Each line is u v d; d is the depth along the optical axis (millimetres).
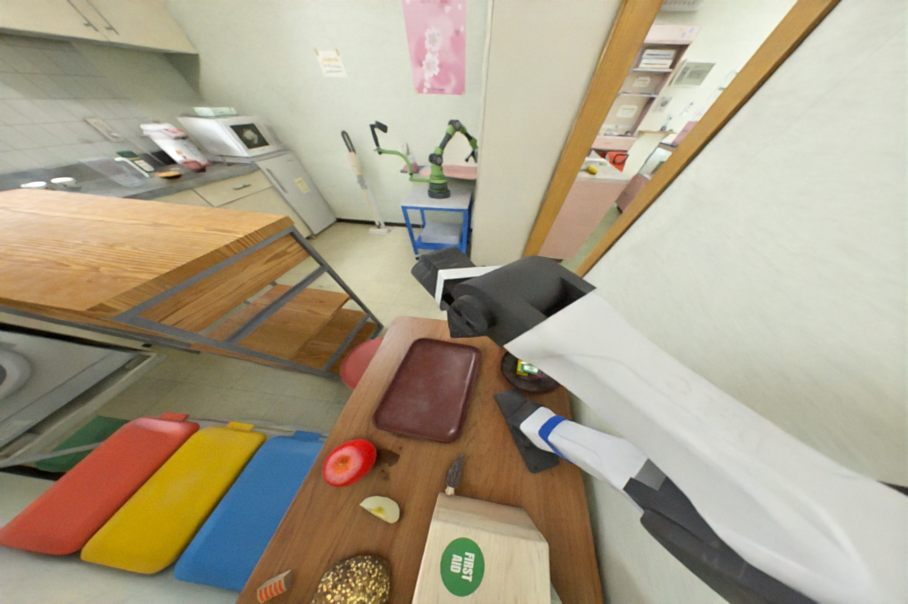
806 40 214
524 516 338
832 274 171
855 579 68
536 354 120
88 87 1159
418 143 1680
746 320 220
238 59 1364
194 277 462
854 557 69
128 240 491
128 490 547
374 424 439
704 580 125
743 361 217
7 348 815
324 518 354
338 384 1138
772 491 78
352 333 1104
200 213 604
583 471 441
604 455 200
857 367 153
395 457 416
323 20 1181
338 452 363
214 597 447
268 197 1707
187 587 461
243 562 467
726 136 276
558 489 388
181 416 685
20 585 421
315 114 1586
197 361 1210
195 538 492
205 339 508
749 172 242
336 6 1133
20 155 1027
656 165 3657
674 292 309
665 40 2436
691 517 125
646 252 379
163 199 1175
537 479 398
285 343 826
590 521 394
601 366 100
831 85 191
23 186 981
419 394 499
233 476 577
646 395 94
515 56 788
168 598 433
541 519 360
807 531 73
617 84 797
